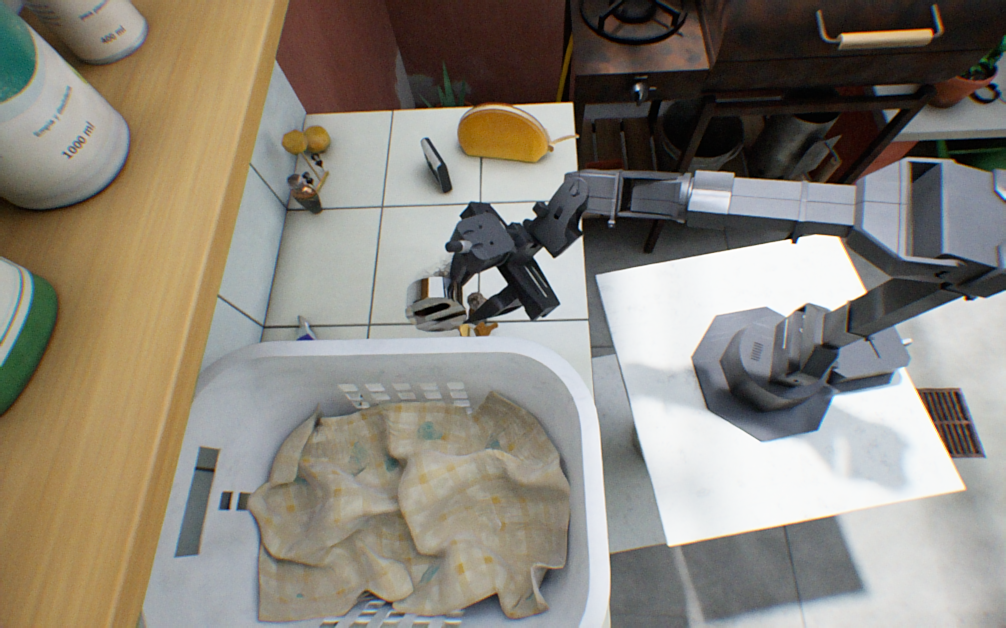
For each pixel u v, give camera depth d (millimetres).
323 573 631
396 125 974
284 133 905
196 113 378
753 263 872
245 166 376
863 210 412
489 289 825
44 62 301
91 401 293
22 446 285
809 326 643
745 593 1320
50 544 264
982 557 1323
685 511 724
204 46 407
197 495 648
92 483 275
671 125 1502
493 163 925
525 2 1602
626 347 825
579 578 491
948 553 1331
